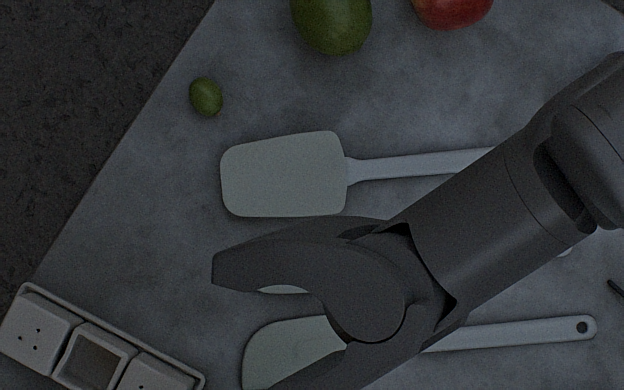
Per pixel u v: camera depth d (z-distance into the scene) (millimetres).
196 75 1250
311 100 1250
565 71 1251
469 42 1252
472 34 1252
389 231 920
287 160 1235
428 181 1248
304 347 1234
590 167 772
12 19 1813
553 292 1246
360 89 1250
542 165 870
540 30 1252
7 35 1812
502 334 1238
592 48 1252
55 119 1810
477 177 882
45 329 1169
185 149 1248
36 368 1169
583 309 1246
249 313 1244
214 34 1251
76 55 1812
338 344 1234
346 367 911
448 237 884
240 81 1250
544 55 1252
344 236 943
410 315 890
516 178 864
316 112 1250
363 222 966
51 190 1807
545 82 1251
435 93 1251
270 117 1249
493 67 1251
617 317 1245
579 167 783
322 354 1234
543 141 866
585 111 780
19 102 1810
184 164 1248
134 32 1813
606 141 768
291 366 1235
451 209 885
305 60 1251
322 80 1250
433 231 889
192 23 1814
